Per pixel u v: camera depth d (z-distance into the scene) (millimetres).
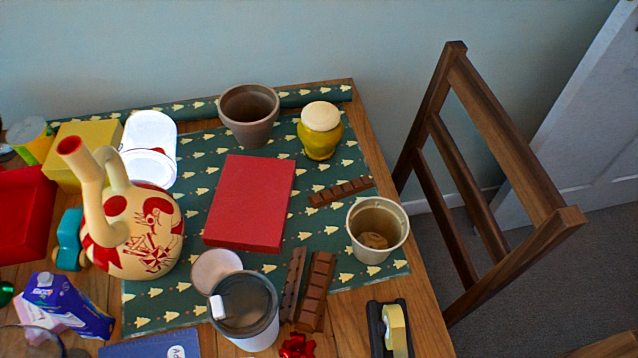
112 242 449
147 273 538
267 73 865
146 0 670
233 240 614
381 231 644
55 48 702
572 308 1303
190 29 737
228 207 650
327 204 689
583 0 845
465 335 1260
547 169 1148
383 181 719
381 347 520
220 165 741
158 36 734
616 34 732
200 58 796
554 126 963
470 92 667
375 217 626
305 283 603
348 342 550
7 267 610
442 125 785
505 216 1373
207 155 755
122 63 764
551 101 1140
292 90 805
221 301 441
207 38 762
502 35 894
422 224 1518
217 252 581
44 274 433
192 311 575
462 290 1356
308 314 535
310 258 629
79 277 603
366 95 979
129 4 668
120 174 524
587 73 823
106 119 764
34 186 705
